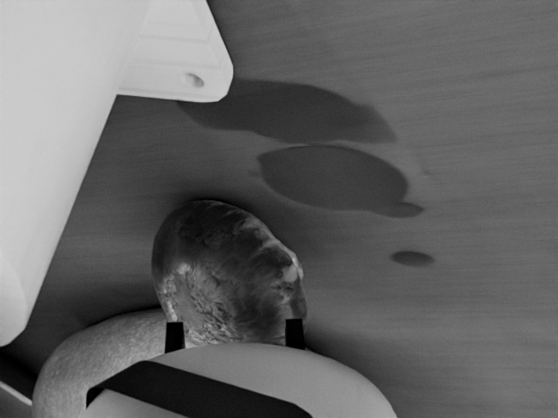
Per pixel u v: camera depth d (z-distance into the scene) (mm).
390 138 263
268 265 293
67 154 192
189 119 279
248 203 310
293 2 228
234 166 294
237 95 263
